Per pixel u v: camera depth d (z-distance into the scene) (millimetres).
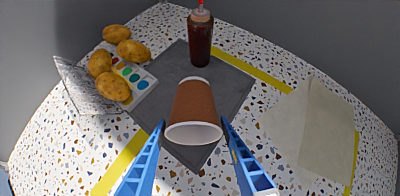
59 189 195
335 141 274
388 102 247
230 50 407
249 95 334
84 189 209
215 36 437
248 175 95
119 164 245
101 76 251
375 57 221
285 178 242
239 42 428
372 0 144
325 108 321
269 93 339
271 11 353
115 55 366
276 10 341
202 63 349
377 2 137
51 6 207
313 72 385
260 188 99
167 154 263
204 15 240
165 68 365
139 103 312
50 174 206
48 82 297
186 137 207
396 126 248
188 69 365
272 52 414
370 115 313
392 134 270
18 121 219
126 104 293
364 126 294
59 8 231
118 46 301
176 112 166
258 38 445
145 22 472
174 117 162
